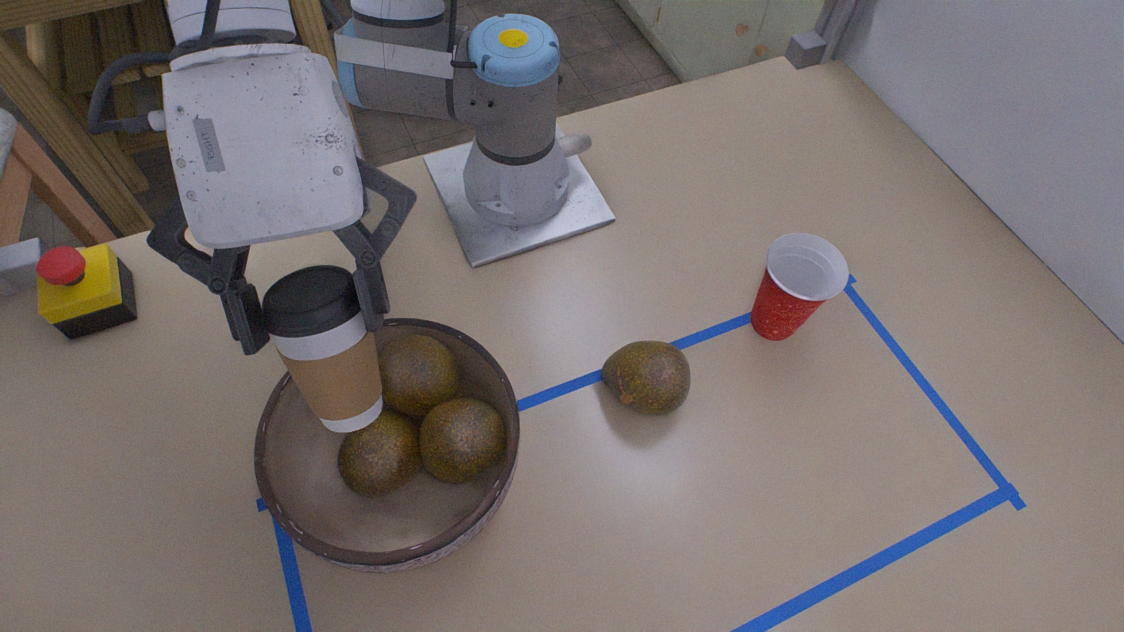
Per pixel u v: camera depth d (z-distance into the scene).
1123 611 0.584
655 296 0.742
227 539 0.587
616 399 0.674
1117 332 0.735
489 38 0.632
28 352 0.676
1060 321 0.745
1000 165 0.800
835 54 0.965
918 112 0.883
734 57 1.820
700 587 0.582
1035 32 0.711
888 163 0.867
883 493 0.633
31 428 0.634
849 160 0.867
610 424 0.659
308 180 0.372
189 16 0.340
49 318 0.650
